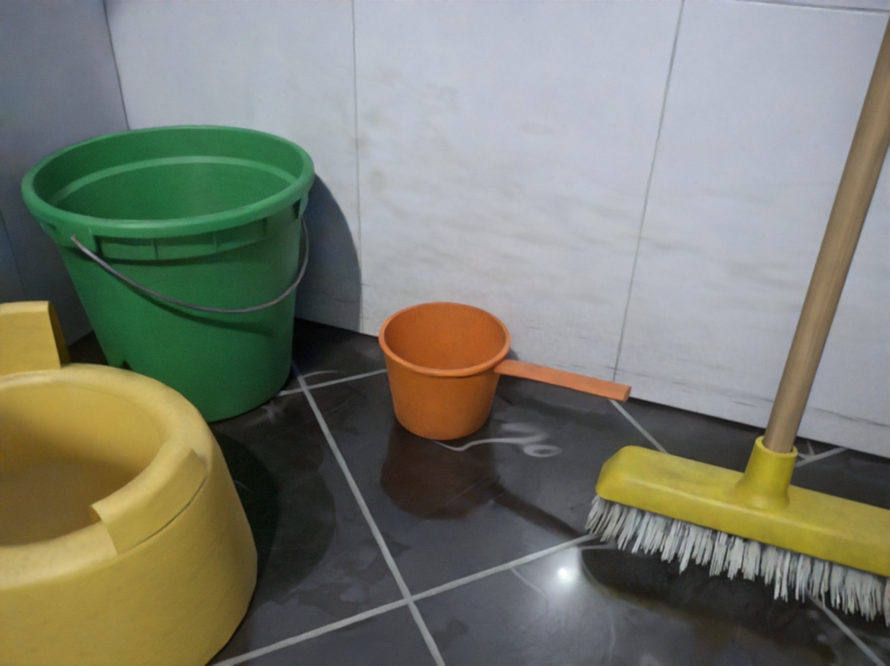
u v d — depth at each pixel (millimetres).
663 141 685
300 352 888
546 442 769
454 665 556
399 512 681
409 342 808
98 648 485
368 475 720
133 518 478
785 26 608
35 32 745
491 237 794
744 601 613
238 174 834
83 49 804
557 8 661
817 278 535
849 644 582
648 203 718
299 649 562
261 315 729
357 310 905
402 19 713
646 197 717
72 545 471
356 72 756
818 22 598
